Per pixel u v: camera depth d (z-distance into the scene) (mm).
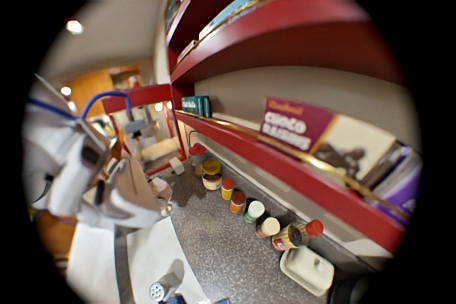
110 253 166
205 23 139
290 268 126
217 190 414
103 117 1133
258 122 221
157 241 210
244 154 146
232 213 322
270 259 174
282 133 111
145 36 632
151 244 196
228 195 348
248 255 194
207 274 150
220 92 279
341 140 54
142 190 114
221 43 87
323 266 82
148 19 388
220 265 173
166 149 756
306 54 62
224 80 244
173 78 271
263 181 292
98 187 55
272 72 141
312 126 77
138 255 154
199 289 113
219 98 294
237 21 56
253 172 316
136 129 111
